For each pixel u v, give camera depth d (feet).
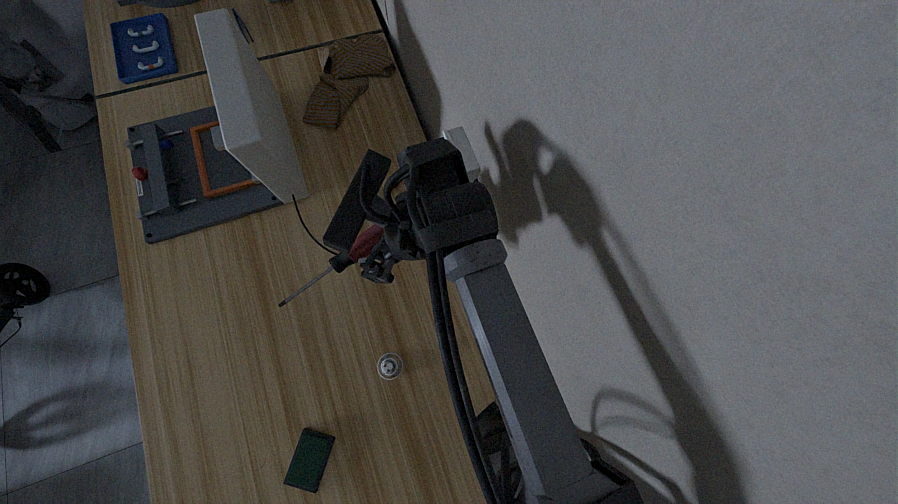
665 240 0.669
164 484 1.828
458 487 1.912
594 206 0.858
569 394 1.515
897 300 0.375
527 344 0.762
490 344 0.759
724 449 0.706
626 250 0.795
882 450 0.436
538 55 0.872
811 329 0.469
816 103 0.384
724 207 0.530
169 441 1.882
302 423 1.948
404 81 2.856
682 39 0.505
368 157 1.256
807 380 0.497
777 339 0.519
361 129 2.484
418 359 2.081
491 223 0.816
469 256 0.791
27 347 4.604
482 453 0.637
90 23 2.580
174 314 2.061
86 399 4.484
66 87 5.006
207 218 2.180
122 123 2.376
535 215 1.221
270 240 2.221
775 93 0.418
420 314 2.154
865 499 0.475
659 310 0.755
